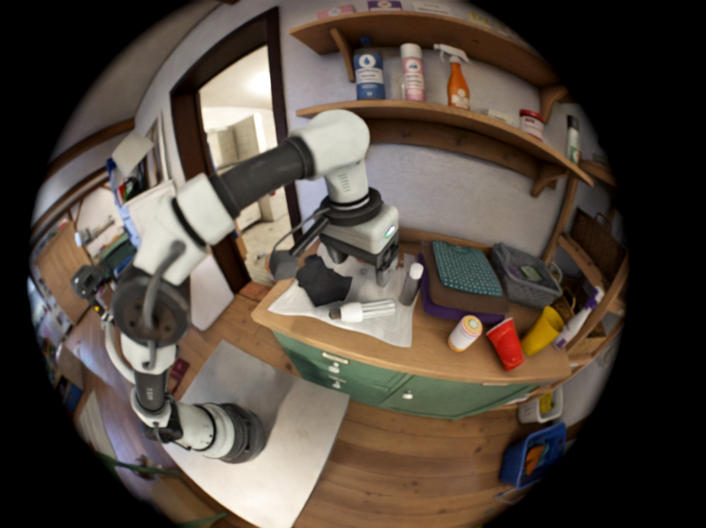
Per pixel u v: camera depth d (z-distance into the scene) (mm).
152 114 635
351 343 351
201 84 573
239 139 2336
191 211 76
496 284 321
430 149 440
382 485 427
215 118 1920
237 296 1701
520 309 327
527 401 388
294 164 108
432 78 272
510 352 212
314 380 770
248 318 1469
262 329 1373
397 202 608
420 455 535
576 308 221
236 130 2231
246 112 2423
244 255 2200
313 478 212
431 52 199
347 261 583
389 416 784
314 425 331
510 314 326
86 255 1402
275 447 277
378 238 162
